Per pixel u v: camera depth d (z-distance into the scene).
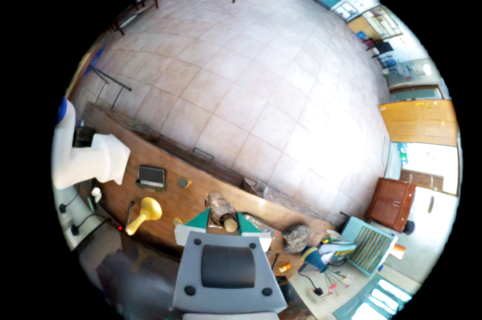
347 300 0.313
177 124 0.750
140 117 0.644
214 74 0.770
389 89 1.850
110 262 0.075
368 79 1.389
